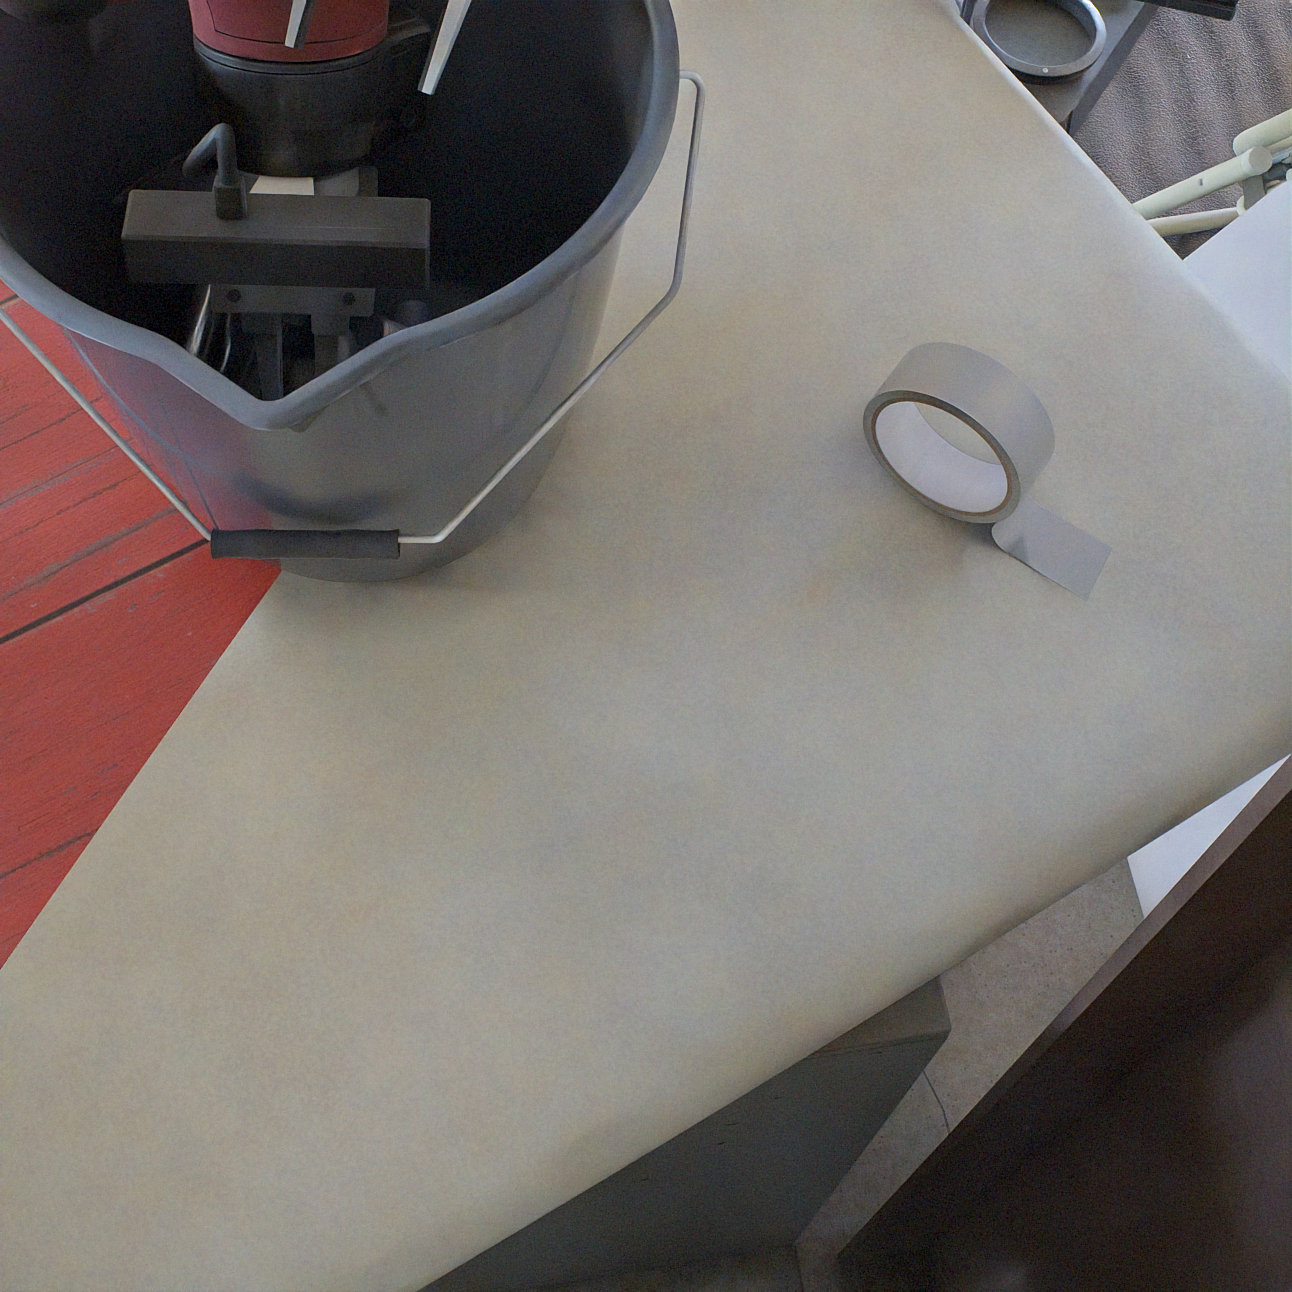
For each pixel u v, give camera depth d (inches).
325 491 31.26
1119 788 35.31
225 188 28.34
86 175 33.65
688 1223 53.53
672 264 40.73
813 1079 38.07
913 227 41.39
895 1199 50.79
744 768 35.29
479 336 27.95
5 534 37.13
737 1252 61.41
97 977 33.08
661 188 41.71
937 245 41.17
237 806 34.67
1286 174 59.77
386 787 34.92
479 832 34.56
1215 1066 33.72
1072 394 39.43
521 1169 31.77
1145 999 32.28
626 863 34.36
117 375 29.04
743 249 40.97
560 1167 31.96
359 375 26.28
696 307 40.20
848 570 37.31
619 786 35.06
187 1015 32.82
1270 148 67.55
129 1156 31.64
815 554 37.46
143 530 37.29
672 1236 55.43
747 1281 61.68
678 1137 41.32
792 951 33.67
